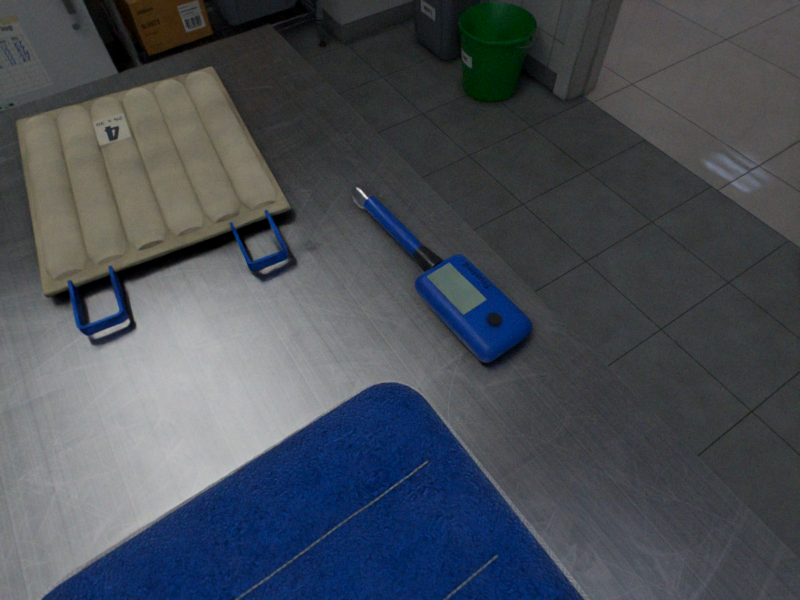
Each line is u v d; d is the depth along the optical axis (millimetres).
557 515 400
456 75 2237
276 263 533
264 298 517
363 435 383
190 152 606
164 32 2029
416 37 2409
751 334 1505
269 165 626
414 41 2390
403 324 498
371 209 560
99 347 487
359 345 486
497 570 339
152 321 503
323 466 371
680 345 1487
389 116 2084
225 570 336
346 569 334
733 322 1528
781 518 1225
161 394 460
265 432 439
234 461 426
